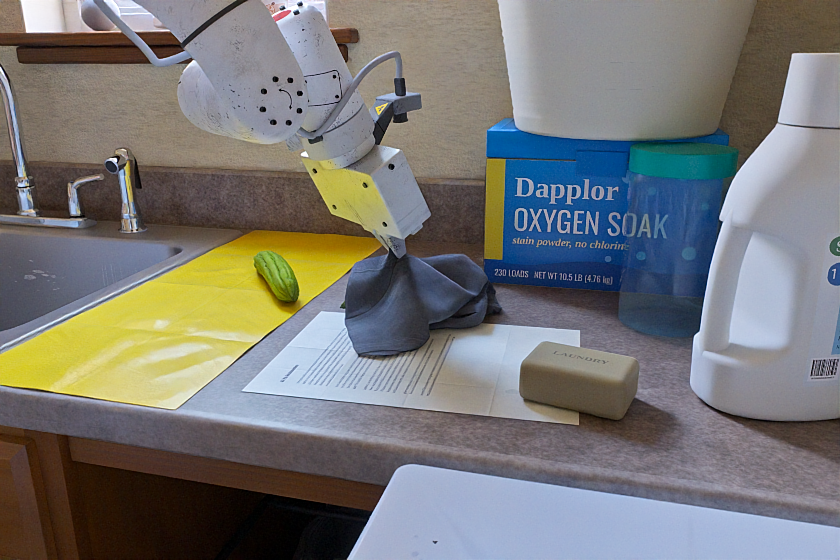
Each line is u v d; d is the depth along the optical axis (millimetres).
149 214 1270
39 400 633
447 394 630
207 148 1224
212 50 536
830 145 522
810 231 533
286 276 852
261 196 1199
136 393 634
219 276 961
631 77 729
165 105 1221
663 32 707
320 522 1197
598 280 897
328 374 670
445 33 1061
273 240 1145
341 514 969
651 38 709
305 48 635
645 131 754
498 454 537
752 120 986
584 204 873
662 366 686
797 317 551
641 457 532
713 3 705
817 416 576
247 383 654
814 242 534
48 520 710
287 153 1187
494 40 1045
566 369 591
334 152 693
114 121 1257
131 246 1157
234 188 1209
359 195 729
